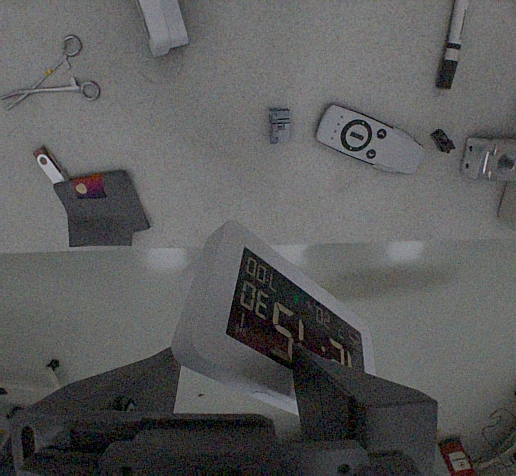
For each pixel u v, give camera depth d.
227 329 0.129
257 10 0.329
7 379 1.848
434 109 0.382
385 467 0.057
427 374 1.812
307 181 0.432
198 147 0.407
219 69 0.361
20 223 0.460
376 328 1.602
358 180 0.431
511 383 1.916
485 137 0.399
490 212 0.456
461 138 0.400
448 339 1.659
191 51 0.350
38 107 0.375
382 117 0.389
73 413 0.064
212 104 0.381
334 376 0.096
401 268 1.412
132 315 1.544
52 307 1.521
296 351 0.136
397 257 1.382
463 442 2.315
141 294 1.476
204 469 0.052
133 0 0.320
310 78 0.366
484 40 0.337
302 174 0.427
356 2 0.323
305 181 0.432
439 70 0.358
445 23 0.330
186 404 1.929
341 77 0.365
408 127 0.395
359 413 0.075
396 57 0.353
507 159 0.385
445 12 0.324
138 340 1.634
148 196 0.441
